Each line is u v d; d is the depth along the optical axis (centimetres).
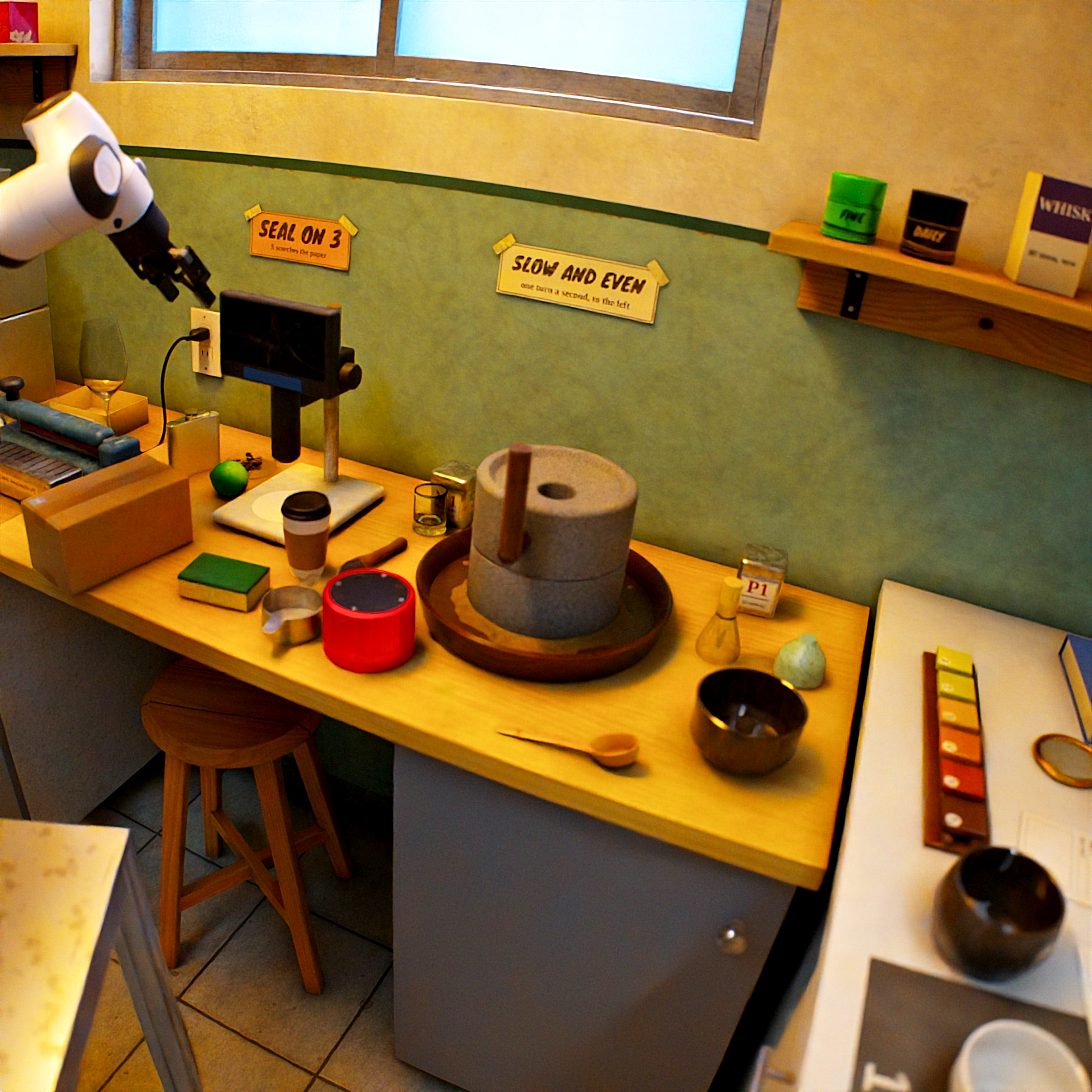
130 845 86.0
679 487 133.0
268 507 128.8
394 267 135.1
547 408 135.6
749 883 92.0
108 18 139.5
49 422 127.9
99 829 85.3
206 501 133.3
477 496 106.7
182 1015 143.0
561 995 111.6
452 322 135.4
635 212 118.7
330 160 131.4
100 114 143.0
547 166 120.3
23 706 147.0
